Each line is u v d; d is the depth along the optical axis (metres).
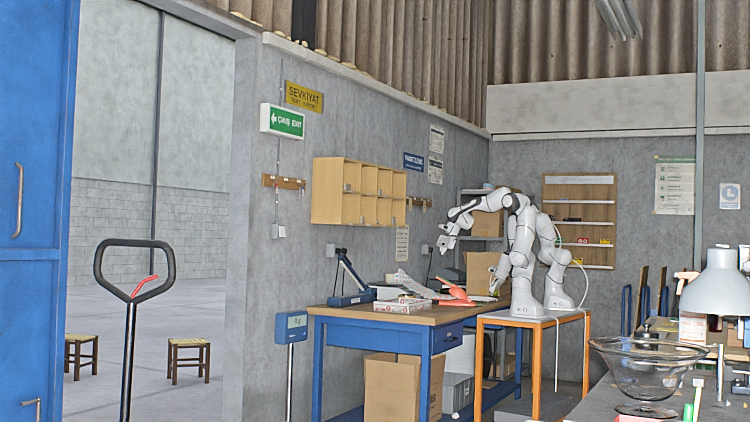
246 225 3.370
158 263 16.289
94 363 5.856
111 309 10.475
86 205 14.408
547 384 6.092
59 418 2.595
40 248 2.558
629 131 6.096
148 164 15.885
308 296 3.856
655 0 6.112
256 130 3.407
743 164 5.721
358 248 4.369
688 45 6.020
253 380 3.417
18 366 2.481
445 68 5.762
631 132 6.088
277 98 3.560
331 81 4.039
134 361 6.521
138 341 7.662
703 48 3.355
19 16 2.460
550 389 5.891
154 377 5.861
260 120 3.426
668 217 5.963
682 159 5.930
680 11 6.035
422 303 3.789
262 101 3.446
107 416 4.602
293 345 3.557
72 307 10.536
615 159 6.176
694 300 1.269
